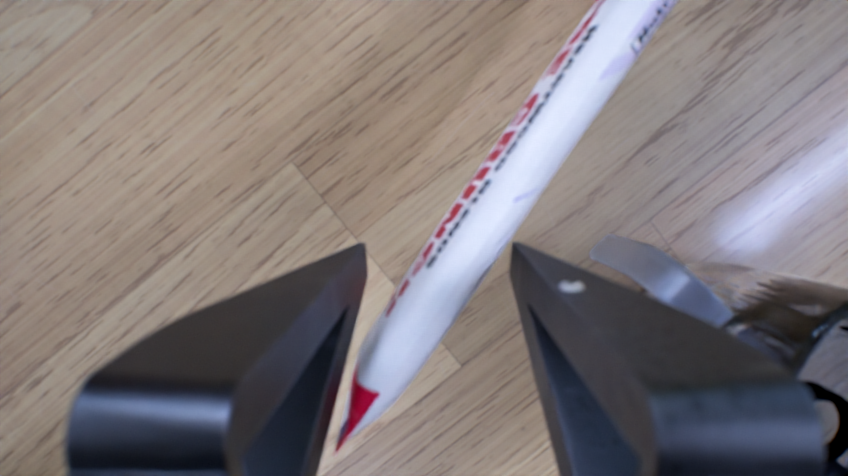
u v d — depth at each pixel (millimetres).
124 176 195
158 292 201
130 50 190
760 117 202
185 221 198
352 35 193
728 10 197
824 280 210
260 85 194
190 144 195
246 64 192
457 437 212
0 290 198
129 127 193
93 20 189
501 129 199
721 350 81
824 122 203
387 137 197
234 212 198
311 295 106
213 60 192
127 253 199
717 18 197
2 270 198
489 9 194
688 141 202
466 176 200
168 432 71
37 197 195
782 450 69
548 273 118
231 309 98
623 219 204
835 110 203
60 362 202
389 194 200
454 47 195
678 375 75
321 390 116
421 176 200
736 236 207
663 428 69
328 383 117
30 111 191
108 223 197
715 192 205
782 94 201
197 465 71
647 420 71
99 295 200
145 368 77
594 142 201
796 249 208
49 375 203
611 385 83
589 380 92
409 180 200
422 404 210
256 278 202
